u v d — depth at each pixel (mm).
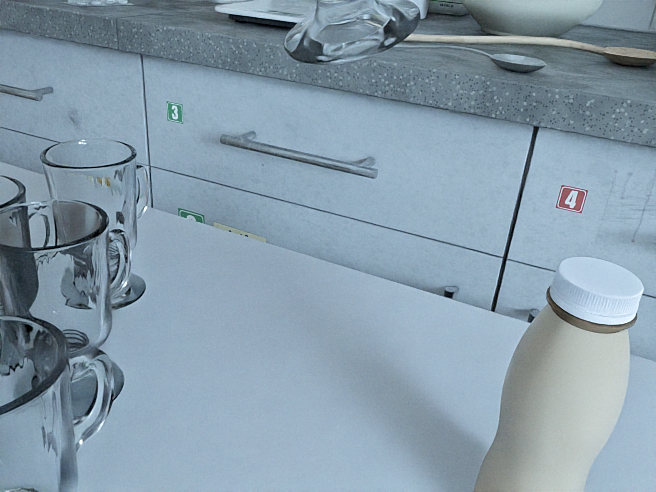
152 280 583
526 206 630
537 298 666
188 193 823
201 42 672
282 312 550
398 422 436
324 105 683
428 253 702
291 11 751
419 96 591
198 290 573
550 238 633
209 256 634
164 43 693
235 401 442
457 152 639
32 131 906
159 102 781
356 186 707
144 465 384
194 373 466
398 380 477
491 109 567
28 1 780
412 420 439
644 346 637
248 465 390
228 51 662
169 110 779
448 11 1030
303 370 479
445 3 1027
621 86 566
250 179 769
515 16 792
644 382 499
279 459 397
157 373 463
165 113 784
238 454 398
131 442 400
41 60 840
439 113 630
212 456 395
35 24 765
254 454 399
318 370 481
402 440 420
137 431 409
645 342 634
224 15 805
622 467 413
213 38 663
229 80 723
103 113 830
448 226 677
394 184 685
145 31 698
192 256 631
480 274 684
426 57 628
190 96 756
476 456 412
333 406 445
